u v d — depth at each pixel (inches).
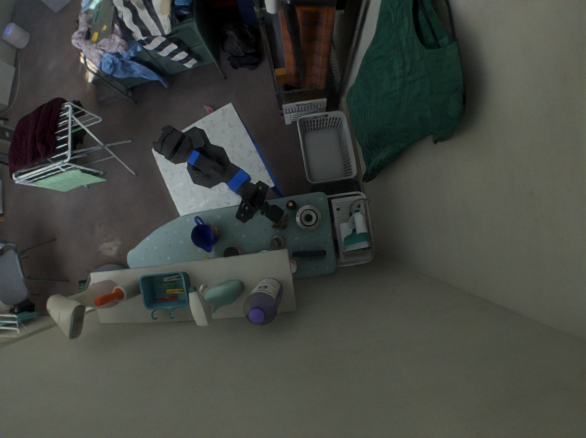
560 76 10.92
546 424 7.18
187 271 33.67
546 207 14.36
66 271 87.01
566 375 9.24
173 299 33.19
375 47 32.39
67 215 87.43
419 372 14.66
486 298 22.71
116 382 17.82
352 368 17.09
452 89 18.53
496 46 15.57
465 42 19.03
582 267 11.49
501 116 17.38
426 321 21.87
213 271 33.38
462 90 17.68
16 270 68.36
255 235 46.96
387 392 13.52
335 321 26.76
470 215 24.55
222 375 18.63
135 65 66.33
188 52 69.10
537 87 13.01
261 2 35.87
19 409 12.53
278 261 32.73
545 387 9.25
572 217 12.15
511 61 14.60
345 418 12.08
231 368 19.66
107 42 52.44
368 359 17.86
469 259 25.57
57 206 88.01
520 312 17.64
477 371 12.84
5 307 79.09
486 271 22.56
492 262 21.50
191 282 33.59
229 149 51.09
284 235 46.55
